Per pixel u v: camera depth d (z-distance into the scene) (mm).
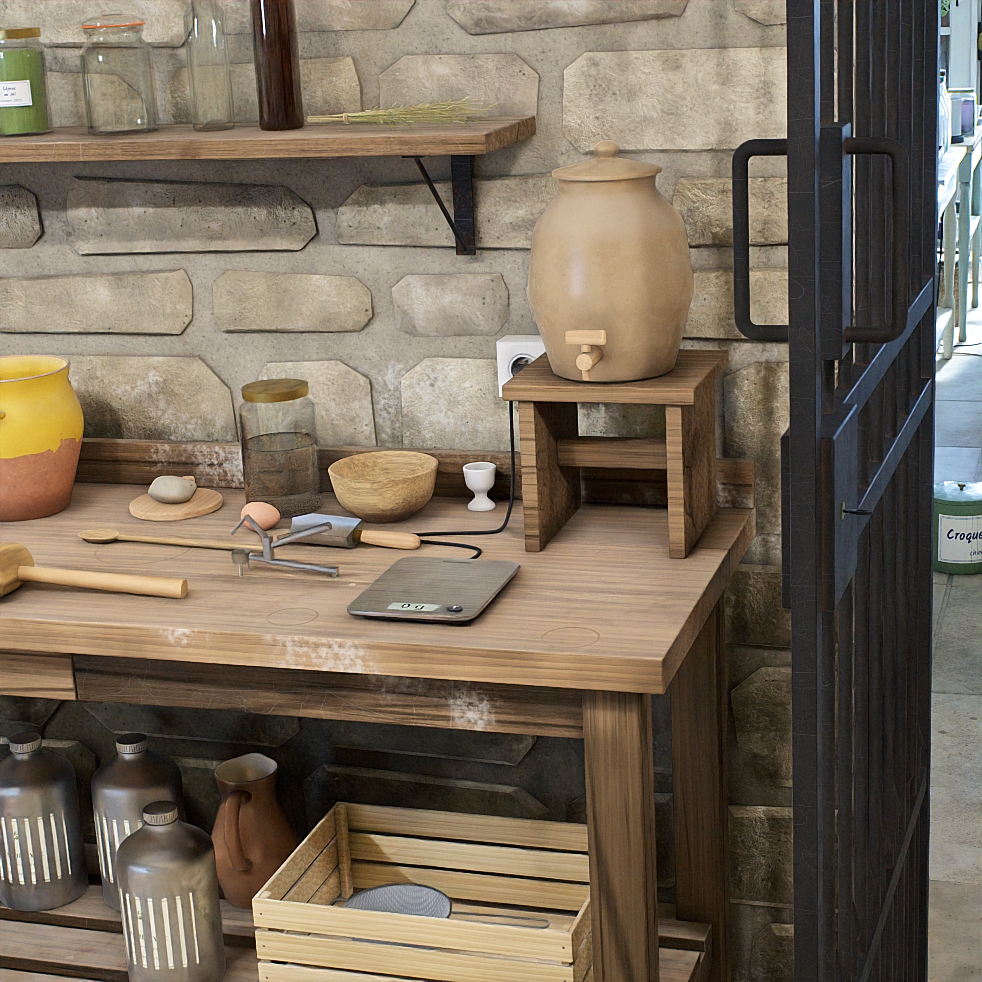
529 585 2483
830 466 1825
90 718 3284
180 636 2398
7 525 2871
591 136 2727
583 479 2819
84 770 3300
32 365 2974
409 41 2780
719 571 2523
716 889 2843
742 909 3010
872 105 2135
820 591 1854
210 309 2997
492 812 3076
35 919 3013
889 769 2466
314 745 3163
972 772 3832
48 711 3297
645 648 2244
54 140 2733
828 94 1817
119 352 3067
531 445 2572
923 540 2703
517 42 2732
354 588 2507
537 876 2888
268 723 3157
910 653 2647
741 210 1849
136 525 2836
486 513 2803
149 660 2493
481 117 2734
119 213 2983
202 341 3017
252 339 2990
